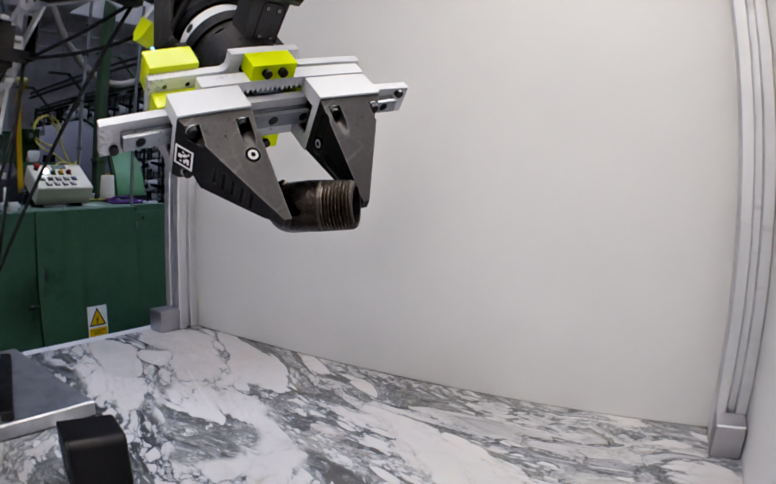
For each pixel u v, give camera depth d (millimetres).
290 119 325
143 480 423
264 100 312
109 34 3224
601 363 598
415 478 467
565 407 623
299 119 331
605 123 578
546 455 505
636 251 570
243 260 875
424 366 719
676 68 528
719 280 522
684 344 545
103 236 2543
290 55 314
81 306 2446
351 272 768
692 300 539
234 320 897
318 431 560
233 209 879
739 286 477
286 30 800
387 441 542
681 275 545
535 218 630
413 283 719
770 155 450
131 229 2692
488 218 660
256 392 658
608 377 594
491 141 650
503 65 634
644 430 543
